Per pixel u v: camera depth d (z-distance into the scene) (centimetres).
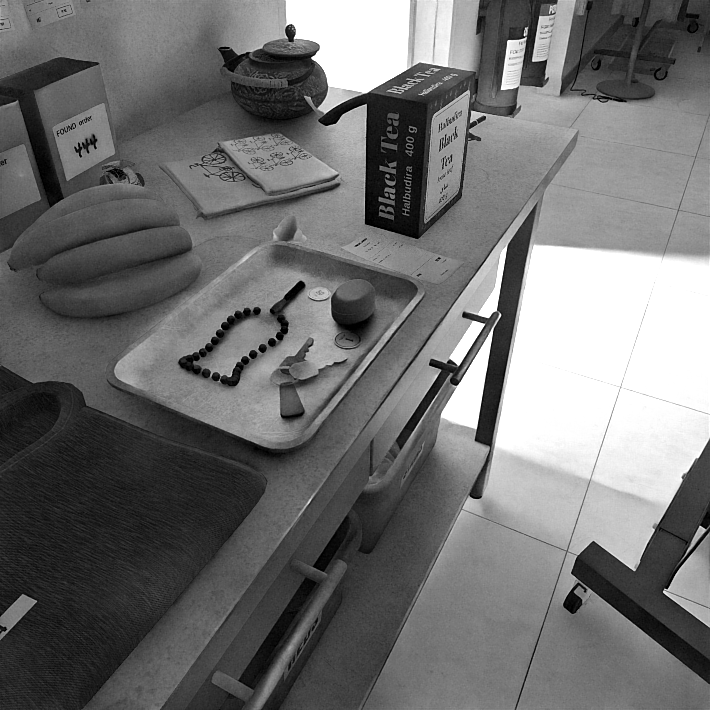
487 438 148.1
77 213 66.9
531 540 152.5
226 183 90.6
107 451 50.4
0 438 53.9
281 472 52.5
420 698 125.3
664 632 121.8
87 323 67.5
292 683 106.9
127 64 101.7
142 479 47.9
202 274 74.7
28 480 48.2
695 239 259.5
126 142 103.8
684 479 147.3
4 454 52.5
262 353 63.5
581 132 344.6
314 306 69.5
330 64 231.9
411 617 137.8
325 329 66.5
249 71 106.6
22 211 78.7
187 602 43.9
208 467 48.2
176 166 94.5
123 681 40.0
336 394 56.3
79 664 37.0
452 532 154.0
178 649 41.5
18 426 54.9
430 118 72.7
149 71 106.0
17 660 37.3
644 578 128.3
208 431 56.0
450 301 70.9
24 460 49.5
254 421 56.5
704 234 262.6
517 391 191.4
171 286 69.0
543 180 94.6
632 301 226.6
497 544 151.6
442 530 131.5
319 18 224.4
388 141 75.8
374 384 60.6
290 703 106.0
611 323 216.9
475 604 140.1
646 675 128.8
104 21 95.7
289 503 50.2
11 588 41.4
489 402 142.1
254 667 109.7
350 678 109.1
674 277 238.4
